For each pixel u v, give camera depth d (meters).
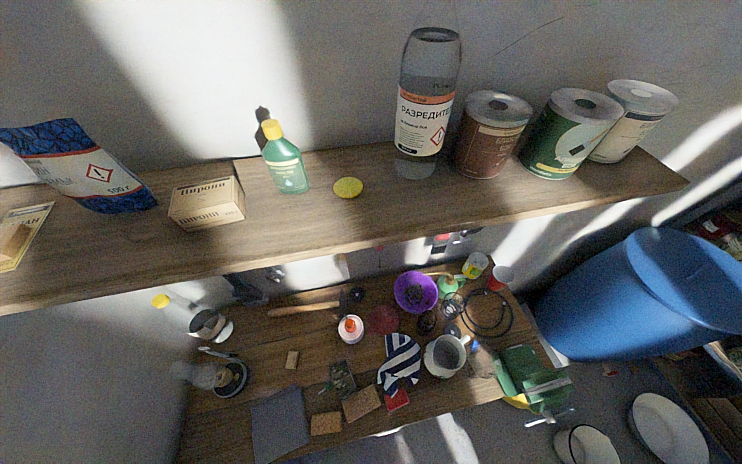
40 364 0.450
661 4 0.428
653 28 0.459
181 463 0.686
